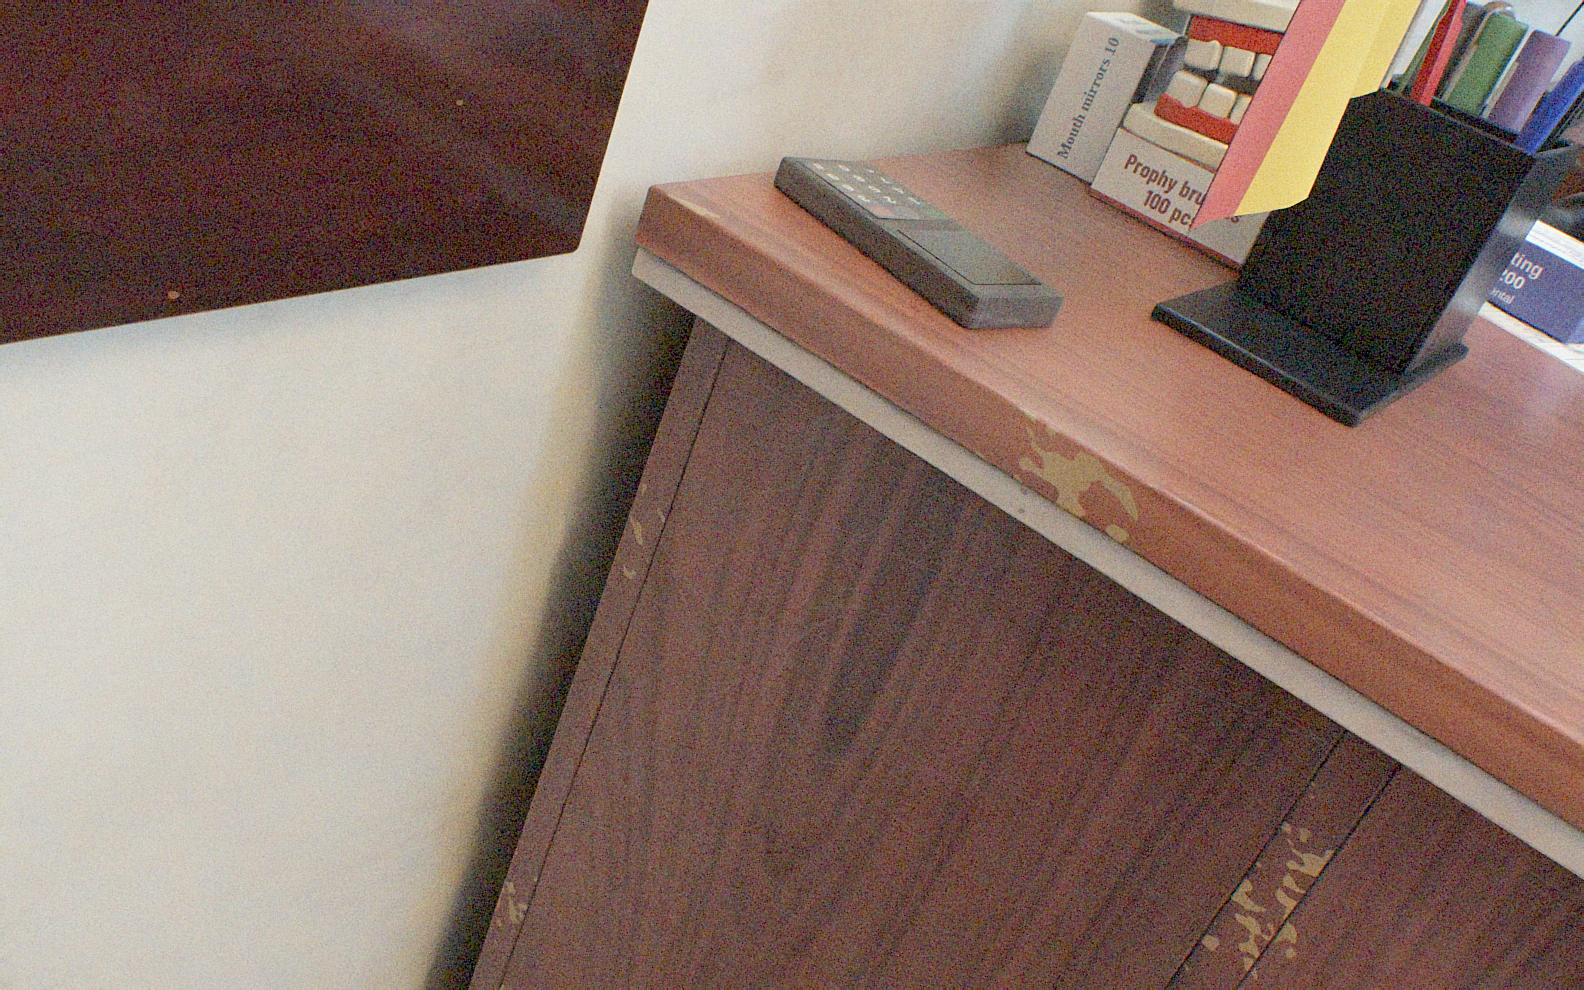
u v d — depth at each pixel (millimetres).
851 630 552
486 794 742
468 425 555
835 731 569
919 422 492
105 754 497
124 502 441
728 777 609
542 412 590
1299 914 472
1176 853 493
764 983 625
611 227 557
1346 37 475
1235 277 677
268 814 596
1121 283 612
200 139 368
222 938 621
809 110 621
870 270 528
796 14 574
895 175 643
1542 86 603
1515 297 777
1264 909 479
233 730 546
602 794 658
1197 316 582
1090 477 457
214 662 516
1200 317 582
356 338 480
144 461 438
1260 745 466
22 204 340
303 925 669
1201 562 442
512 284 529
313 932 680
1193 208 693
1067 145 741
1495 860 431
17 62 320
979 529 508
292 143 391
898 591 535
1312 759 457
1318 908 468
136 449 433
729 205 540
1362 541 459
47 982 543
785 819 595
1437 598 440
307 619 544
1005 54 737
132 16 335
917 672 539
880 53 641
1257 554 431
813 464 544
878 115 670
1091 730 501
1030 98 790
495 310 529
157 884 563
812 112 624
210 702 526
